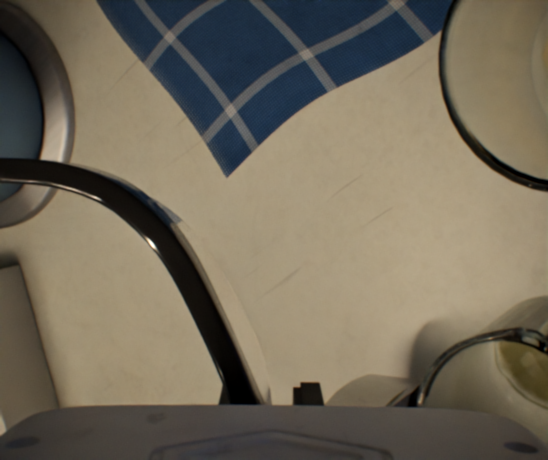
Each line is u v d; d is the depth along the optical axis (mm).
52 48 603
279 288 551
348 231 525
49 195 619
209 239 570
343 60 510
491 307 491
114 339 617
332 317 537
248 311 564
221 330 228
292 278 546
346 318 533
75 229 619
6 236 650
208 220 568
